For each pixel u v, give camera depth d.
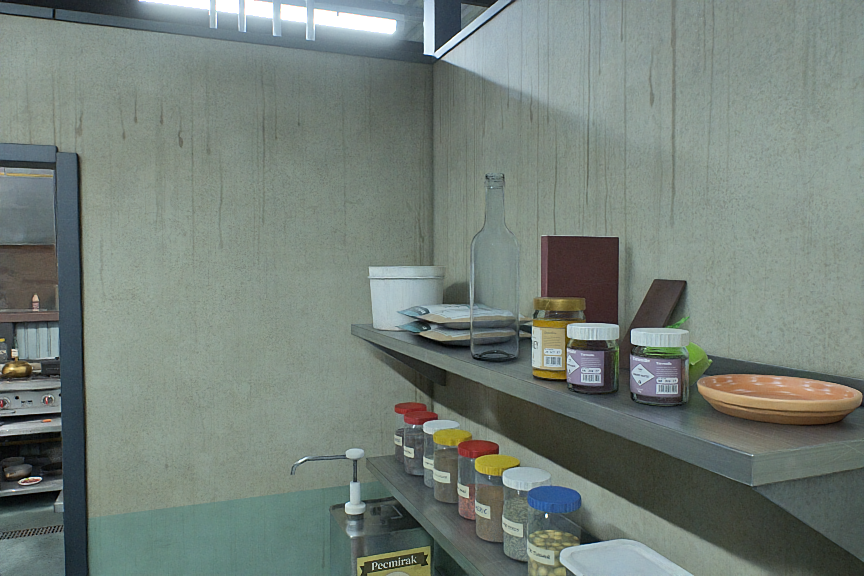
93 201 1.652
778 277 0.855
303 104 1.834
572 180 1.292
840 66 0.772
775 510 0.865
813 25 0.803
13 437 5.841
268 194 1.808
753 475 0.558
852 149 0.760
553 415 1.371
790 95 0.834
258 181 1.797
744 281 0.906
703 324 0.978
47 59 1.605
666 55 1.042
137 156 1.685
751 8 0.888
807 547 0.822
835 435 0.619
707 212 0.967
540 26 1.395
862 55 0.747
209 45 1.739
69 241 1.625
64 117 1.622
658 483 1.075
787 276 0.843
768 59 0.864
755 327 0.891
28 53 1.590
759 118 0.879
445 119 1.886
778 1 0.849
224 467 1.790
